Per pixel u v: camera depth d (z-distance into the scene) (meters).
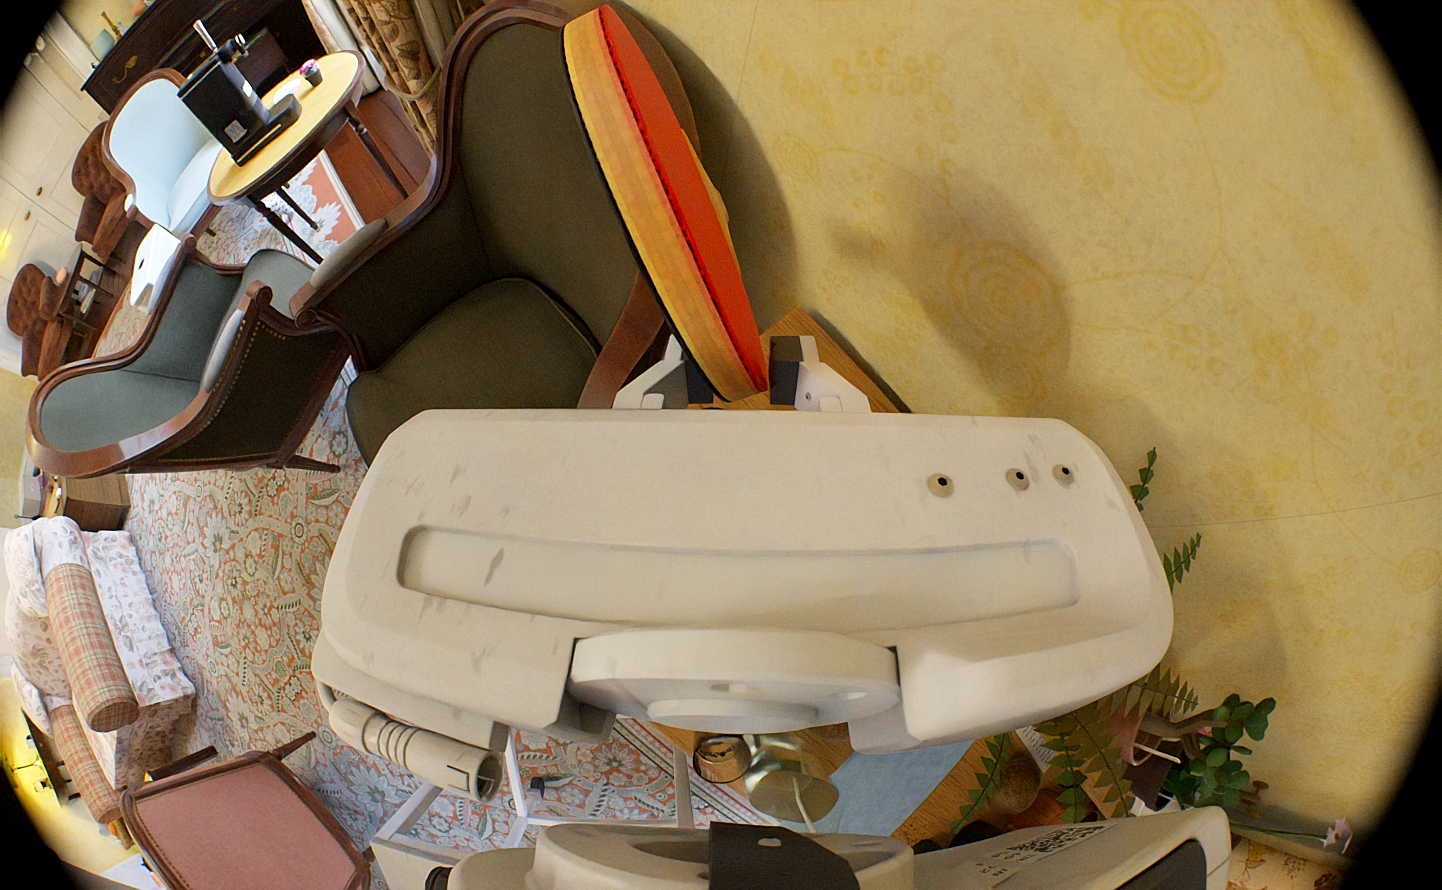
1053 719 0.186
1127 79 0.096
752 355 0.132
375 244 0.563
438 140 0.483
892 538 0.076
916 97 0.204
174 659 0.757
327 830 0.582
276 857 0.351
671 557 0.079
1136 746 0.226
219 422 0.525
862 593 0.072
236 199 0.591
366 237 0.543
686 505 0.084
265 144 0.608
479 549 0.081
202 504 0.951
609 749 1.017
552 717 0.057
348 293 0.592
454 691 0.059
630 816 0.977
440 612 0.068
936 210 0.263
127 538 0.780
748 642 0.052
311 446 1.065
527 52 0.346
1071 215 0.180
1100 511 0.073
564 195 0.506
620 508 0.084
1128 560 0.061
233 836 0.287
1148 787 0.219
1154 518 0.243
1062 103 0.136
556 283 0.774
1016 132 0.172
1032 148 0.171
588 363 0.787
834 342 0.461
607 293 0.575
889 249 0.329
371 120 1.310
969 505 0.080
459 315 0.765
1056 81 0.129
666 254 0.086
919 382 0.424
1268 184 0.060
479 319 0.760
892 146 0.249
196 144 0.752
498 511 0.084
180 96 0.277
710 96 0.334
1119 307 0.188
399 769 0.913
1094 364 0.231
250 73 0.990
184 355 0.602
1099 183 0.151
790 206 0.383
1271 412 0.112
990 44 0.140
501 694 0.059
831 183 0.322
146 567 0.824
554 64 0.342
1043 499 0.079
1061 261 0.207
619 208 0.081
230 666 0.857
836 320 0.467
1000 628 0.060
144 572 0.815
